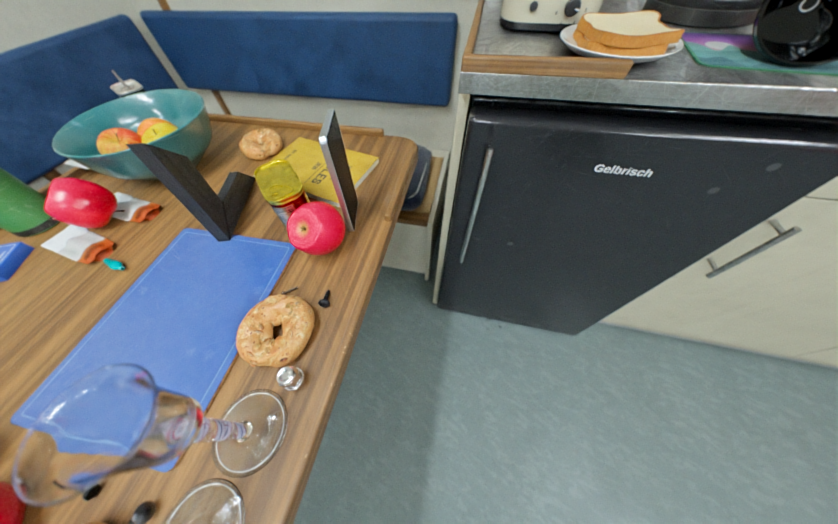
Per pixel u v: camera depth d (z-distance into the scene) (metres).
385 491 0.786
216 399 0.290
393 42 0.820
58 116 0.804
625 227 0.528
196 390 0.291
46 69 0.766
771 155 0.369
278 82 1.015
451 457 0.826
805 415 0.851
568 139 0.416
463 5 0.752
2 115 0.708
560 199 0.511
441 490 0.782
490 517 0.744
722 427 0.842
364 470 0.816
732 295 0.667
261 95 1.137
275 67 0.971
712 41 0.400
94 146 0.504
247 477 0.249
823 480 0.759
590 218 0.530
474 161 0.488
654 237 0.531
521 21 0.447
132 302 0.360
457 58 0.859
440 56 0.820
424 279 1.213
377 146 0.573
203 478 0.250
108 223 0.464
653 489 0.763
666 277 0.615
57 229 0.461
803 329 0.707
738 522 0.718
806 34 0.367
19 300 0.377
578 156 0.435
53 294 0.381
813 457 0.790
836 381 0.904
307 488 0.797
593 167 0.444
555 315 0.891
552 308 0.858
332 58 0.899
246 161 0.560
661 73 0.346
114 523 0.234
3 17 0.711
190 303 0.356
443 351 1.019
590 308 0.803
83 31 0.827
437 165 1.073
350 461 0.831
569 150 0.430
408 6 0.782
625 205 0.488
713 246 0.515
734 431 0.835
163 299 0.361
